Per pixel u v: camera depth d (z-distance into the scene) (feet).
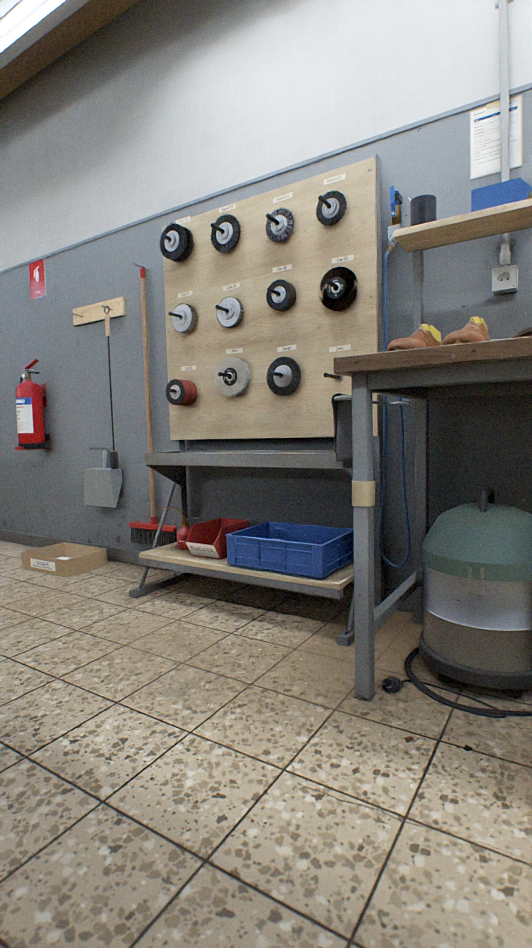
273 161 6.464
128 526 8.570
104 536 8.939
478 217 4.512
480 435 5.395
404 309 5.720
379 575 5.888
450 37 5.194
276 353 6.321
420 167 5.484
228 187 6.860
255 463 5.802
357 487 3.903
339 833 2.700
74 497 9.313
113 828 2.772
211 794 3.027
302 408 6.188
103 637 5.459
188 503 7.775
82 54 8.226
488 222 4.623
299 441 6.615
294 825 2.766
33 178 9.197
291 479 6.731
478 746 3.408
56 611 6.308
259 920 2.215
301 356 6.133
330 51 5.917
